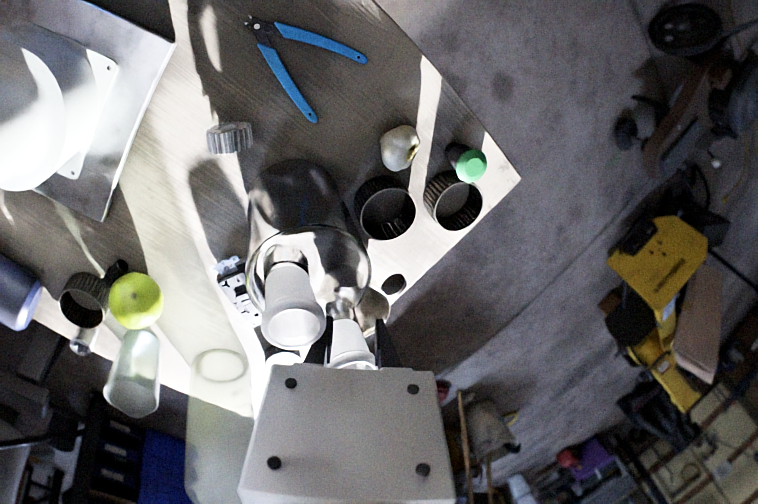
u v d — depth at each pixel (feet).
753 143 5.931
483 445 7.006
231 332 1.604
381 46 1.113
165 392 5.397
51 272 1.218
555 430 10.781
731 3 3.748
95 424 4.638
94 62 0.849
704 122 3.711
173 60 0.976
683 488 12.903
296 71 1.098
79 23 0.781
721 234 5.184
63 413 4.374
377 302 1.527
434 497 0.401
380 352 0.744
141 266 1.321
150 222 1.240
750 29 4.112
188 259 1.360
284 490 0.401
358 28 1.065
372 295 1.563
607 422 12.733
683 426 9.292
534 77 4.004
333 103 1.185
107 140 1.001
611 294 6.882
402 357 6.174
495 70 3.866
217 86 1.060
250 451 0.449
